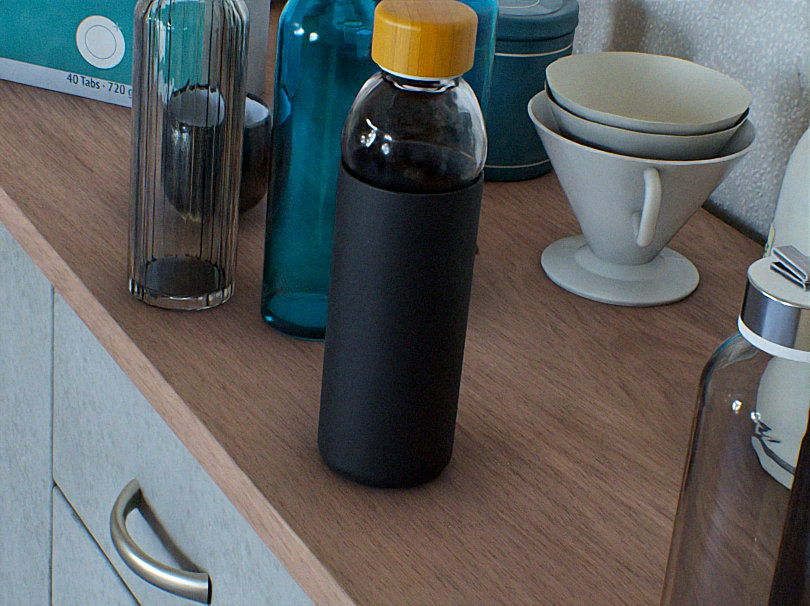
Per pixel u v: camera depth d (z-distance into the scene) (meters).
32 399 1.291
